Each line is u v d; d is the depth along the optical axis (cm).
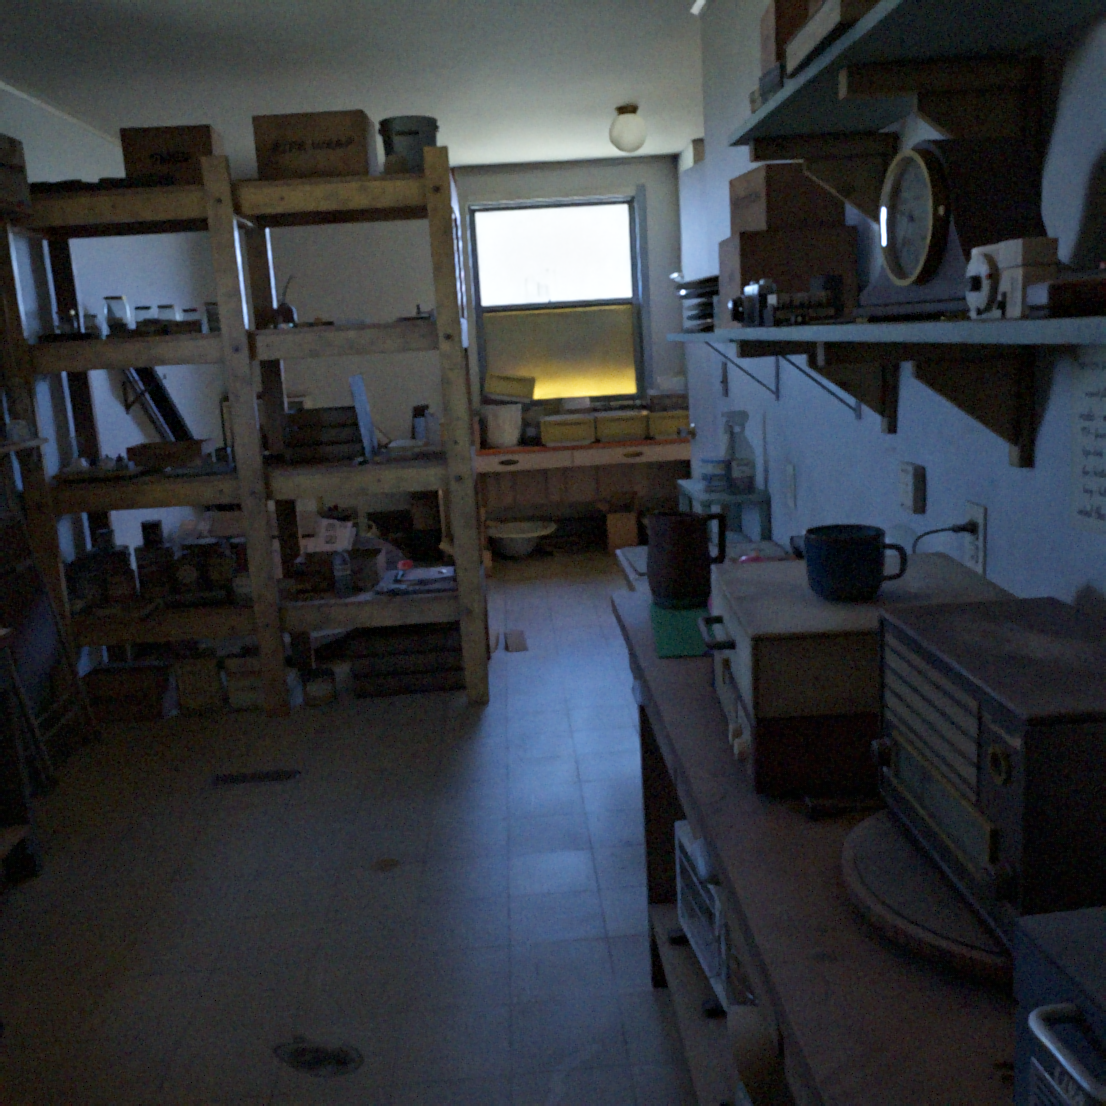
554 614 554.7
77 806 351.3
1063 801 79.9
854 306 224.9
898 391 212.0
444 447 417.5
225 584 443.2
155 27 360.7
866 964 91.9
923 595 131.8
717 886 130.0
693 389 476.7
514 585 624.2
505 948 255.1
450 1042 222.3
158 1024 234.1
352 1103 206.1
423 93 480.7
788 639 120.0
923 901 93.6
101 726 426.6
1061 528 152.3
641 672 176.9
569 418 669.4
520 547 682.7
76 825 337.0
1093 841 80.6
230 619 420.8
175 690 445.0
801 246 222.3
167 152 410.1
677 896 232.1
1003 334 92.3
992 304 104.3
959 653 93.6
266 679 422.2
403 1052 220.0
